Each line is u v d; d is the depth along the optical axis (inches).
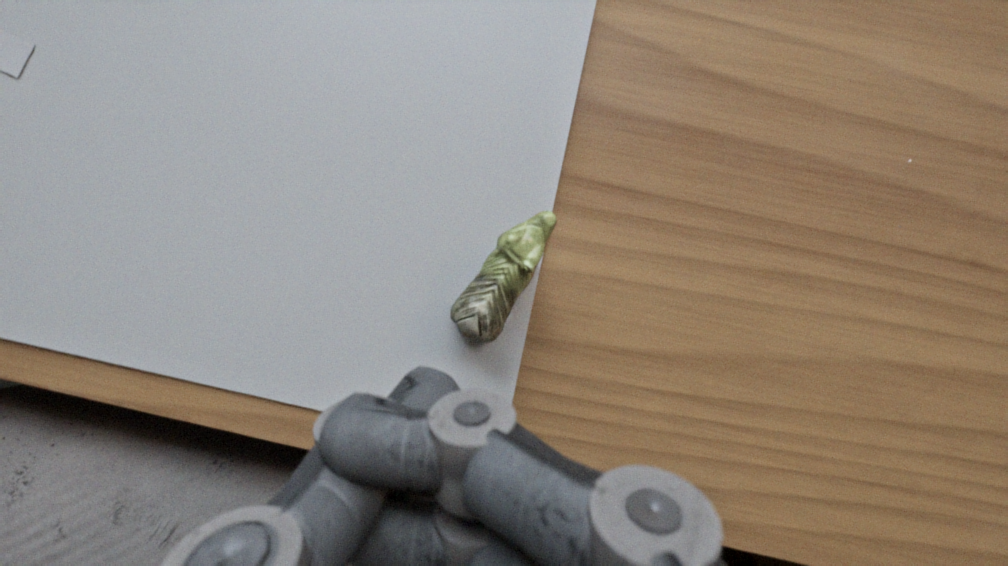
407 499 3.28
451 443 2.62
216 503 8.11
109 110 7.51
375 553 3.03
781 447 6.99
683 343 7.13
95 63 7.58
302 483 2.88
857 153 7.32
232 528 2.43
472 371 7.08
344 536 2.69
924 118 7.34
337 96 7.46
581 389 7.11
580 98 7.47
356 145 7.39
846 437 6.98
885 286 7.15
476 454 2.60
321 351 7.15
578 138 7.42
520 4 7.53
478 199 7.29
